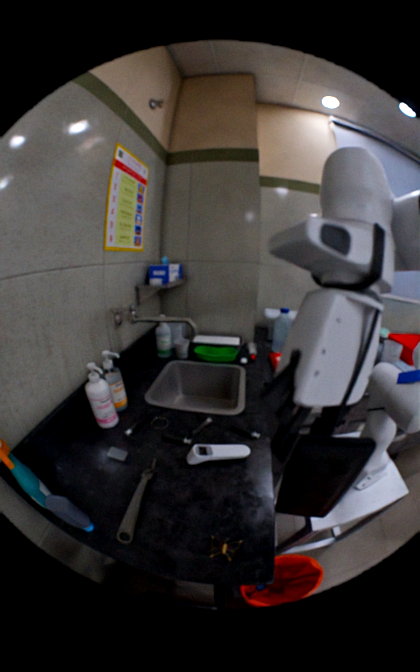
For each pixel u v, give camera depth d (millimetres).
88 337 546
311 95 691
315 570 232
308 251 139
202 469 391
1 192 150
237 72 562
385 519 478
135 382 731
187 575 128
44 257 337
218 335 1141
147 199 798
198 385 927
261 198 1269
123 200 613
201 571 140
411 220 121
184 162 893
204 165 891
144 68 270
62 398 415
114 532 191
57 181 295
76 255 451
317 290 173
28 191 223
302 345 161
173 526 238
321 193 168
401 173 902
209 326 1157
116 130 411
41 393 341
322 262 159
